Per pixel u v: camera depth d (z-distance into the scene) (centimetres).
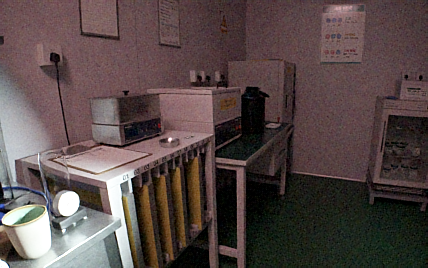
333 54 262.4
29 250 44.2
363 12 241.8
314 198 245.1
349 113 271.9
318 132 288.9
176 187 100.6
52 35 93.8
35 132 92.4
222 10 230.7
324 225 199.8
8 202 65.2
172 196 102.6
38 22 87.3
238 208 133.9
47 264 45.0
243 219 134.6
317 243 177.6
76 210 59.8
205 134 122.4
